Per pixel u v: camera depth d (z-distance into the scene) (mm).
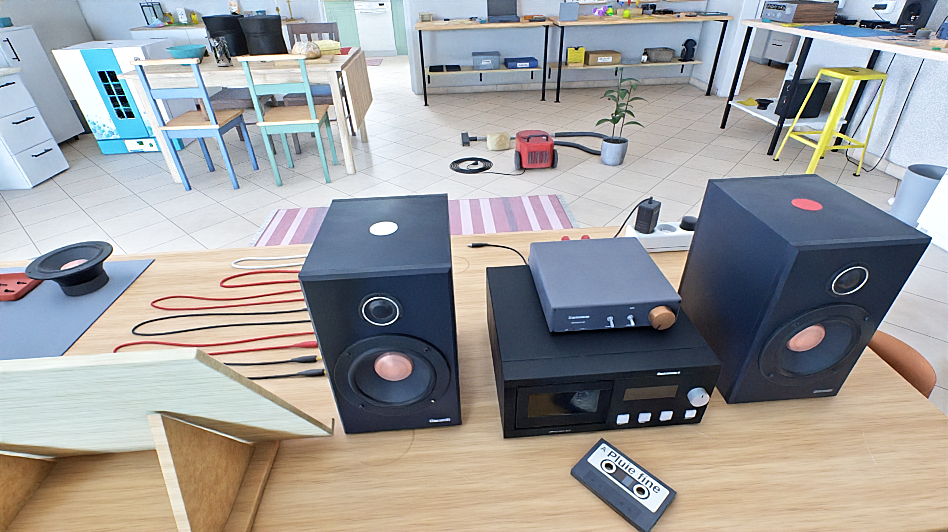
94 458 563
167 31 4508
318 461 565
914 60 2918
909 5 2751
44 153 3399
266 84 2853
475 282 877
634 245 672
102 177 3444
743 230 562
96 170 3573
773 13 3434
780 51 6063
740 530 484
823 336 570
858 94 3262
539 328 594
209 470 466
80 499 519
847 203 559
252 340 751
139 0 4739
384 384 559
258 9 4860
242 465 535
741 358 582
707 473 539
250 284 884
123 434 475
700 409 577
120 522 496
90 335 775
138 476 541
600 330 587
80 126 4236
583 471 535
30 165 3279
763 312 535
